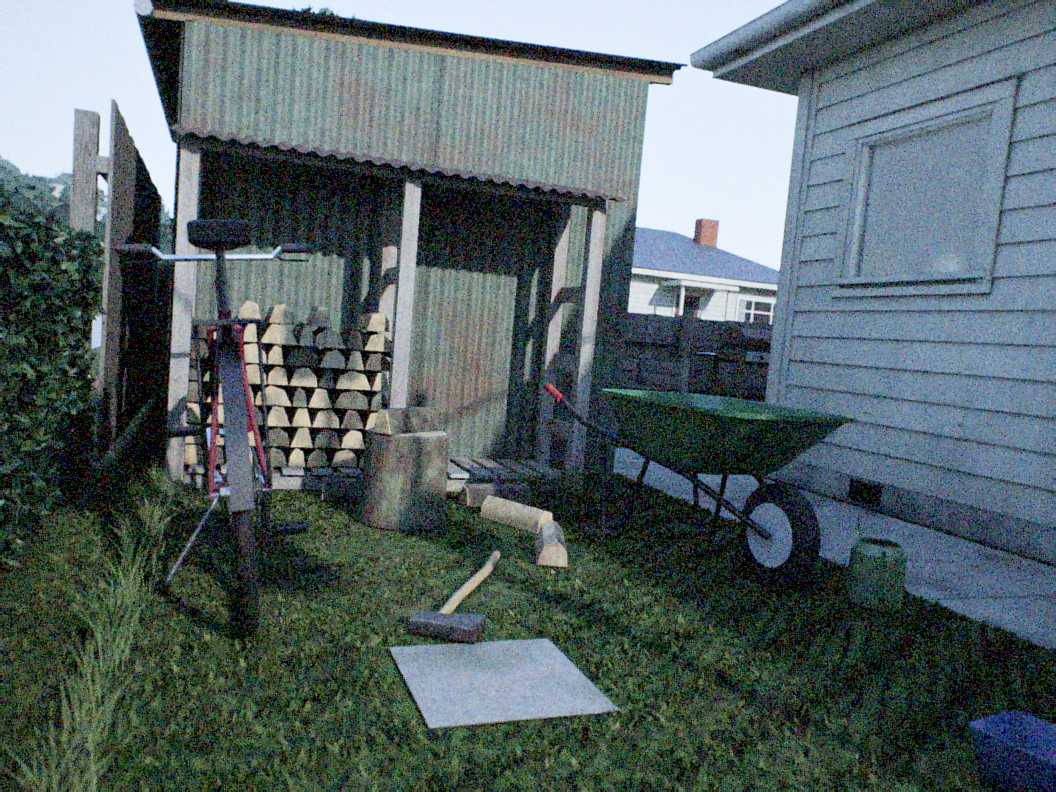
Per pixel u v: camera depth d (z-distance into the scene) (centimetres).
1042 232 361.1
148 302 584.4
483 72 431.8
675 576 279.9
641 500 401.8
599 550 306.3
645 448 310.9
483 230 439.8
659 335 848.7
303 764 140.7
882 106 452.7
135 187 459.0
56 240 252.9
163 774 136.4
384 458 310.3
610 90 455.7
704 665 202.8
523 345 452.6
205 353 354.1
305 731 154.0
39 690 162.0
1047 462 354.0
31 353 260.2
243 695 166.5
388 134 416.8
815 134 501.9
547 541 280.3
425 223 428.0
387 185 407.5
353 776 138.2
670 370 765.6
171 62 446.5
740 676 197.0
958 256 408.8
